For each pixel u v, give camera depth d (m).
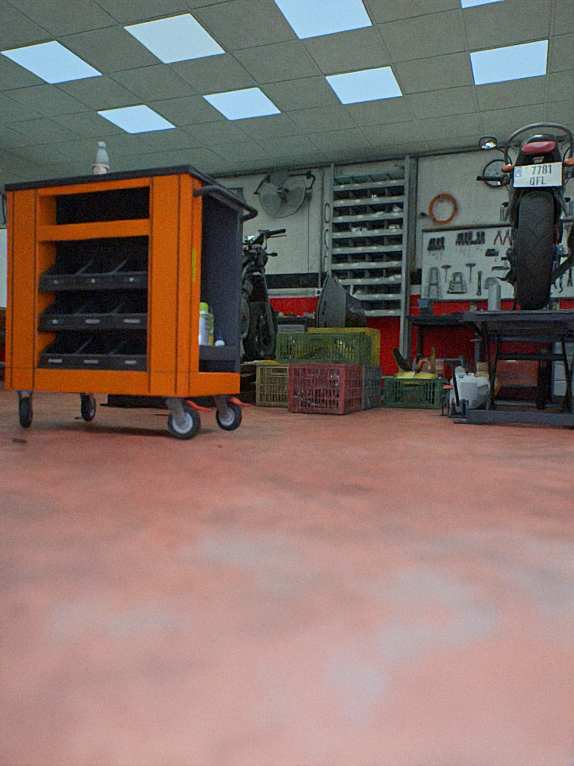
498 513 1.146
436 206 7.046
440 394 4.456
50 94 5.852
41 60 5.197
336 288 4.629
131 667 0.529
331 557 0.849
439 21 4.491
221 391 2.410
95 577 0.750
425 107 5.922
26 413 2.437
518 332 4.421
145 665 0.533
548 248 3.017
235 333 2.521
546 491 1.377
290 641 0.585
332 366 3.611
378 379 4.479
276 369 4.569
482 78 5.317
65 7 4.438
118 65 5.251
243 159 7.488
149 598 0.685
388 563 0.829
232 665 0.536
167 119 6.341
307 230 7.611
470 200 6.912
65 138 6.963
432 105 5.875
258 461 1.716
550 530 1.031
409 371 4.603
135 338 2.403
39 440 2.082
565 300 6.574
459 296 6.943
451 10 4.351
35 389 2.383
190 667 0.531
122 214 2.430
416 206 7.081
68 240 2.404
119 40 4.855
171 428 2.195
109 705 0.470
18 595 0.688
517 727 0.455
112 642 0.575
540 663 0.555
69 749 0.416
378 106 5.921
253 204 7.871
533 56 4.945
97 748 0.418
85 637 0.585
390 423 3.100
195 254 2.191
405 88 5.541
